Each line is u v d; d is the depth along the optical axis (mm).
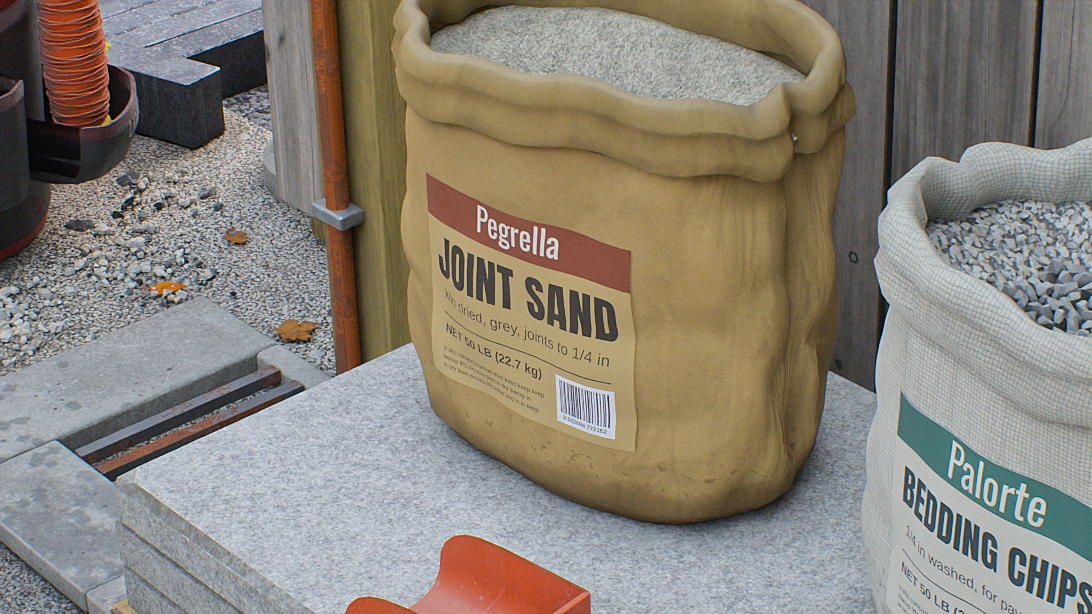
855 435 1813
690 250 1583
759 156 1553
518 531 1720
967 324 1348
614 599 1648
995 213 1495
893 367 1450
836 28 1874
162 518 1756
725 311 1603
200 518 1742
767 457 1675
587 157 1587
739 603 1639
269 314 2493
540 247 1636
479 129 1623
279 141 2556
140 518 1781
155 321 2424
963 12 1768
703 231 1574
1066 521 1343
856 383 1998
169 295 2518
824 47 1609
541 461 1725
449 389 1772
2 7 2480
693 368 1625
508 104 1600
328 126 2172
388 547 1707
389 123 2166
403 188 2205
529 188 1624
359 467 1795
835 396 1861
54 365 2355
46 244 2635
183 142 2827
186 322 2421
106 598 2027
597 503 1725
